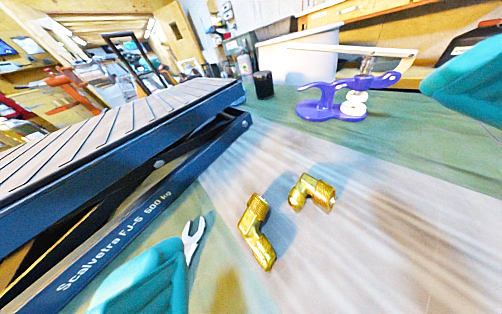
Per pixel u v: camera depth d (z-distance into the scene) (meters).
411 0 0.710
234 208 0.150
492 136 0.154
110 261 0.132
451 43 0.803
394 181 0.137
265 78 0.357
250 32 1.617
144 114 0.170
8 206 0.084
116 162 0.119
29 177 0.095
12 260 0.128
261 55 0.627
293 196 0.132
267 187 0.162
